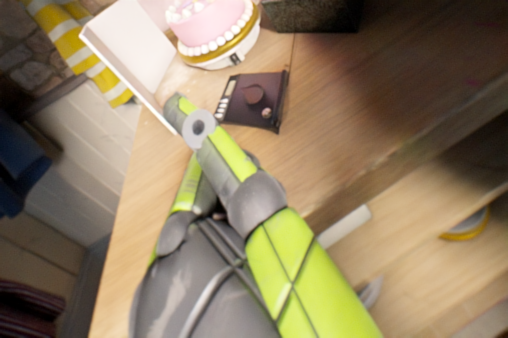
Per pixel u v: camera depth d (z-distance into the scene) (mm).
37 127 794
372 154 170
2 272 734
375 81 216
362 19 297
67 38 595
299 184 179
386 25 266
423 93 185
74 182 886
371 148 173
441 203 292
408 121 175
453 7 237
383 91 204
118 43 418
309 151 196
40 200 878
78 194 905
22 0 590
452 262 381
